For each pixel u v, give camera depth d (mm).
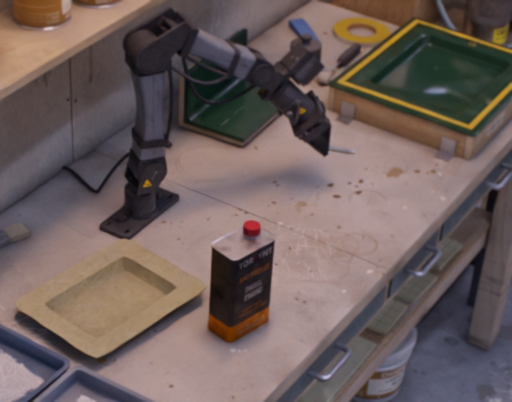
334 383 2887
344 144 2890
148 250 2530
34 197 2736
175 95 3070
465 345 3637
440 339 3660
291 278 2505
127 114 2955
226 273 2267
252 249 2261
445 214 2696
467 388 3495
